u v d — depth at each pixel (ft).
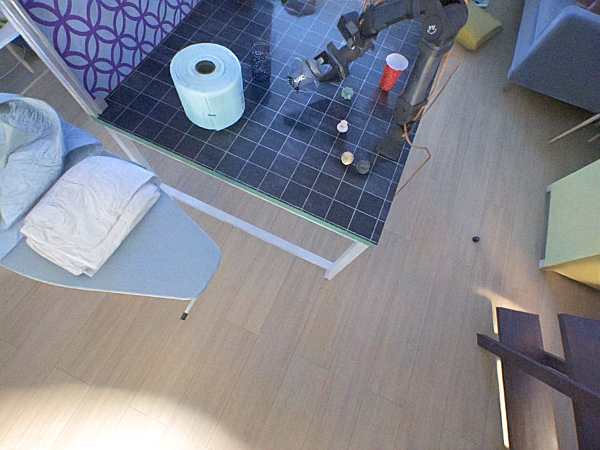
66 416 3.953
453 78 7.194
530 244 5.603
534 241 5.636
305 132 3.249
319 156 3.143
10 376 4.069
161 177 5.443
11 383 4.039
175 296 2.060
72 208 1.987
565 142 6.700
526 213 5.867
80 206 2.000
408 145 3.312
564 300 5.228
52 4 2.371
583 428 3.168
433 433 4.255
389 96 3.578
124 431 3.944
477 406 4.444
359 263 5.149
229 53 2.913
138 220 2.223
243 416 4.124
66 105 5.860
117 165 2.211
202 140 3.087
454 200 5.833
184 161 3.063
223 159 3.021
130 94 3.232
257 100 3.363
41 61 6.222
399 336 4.733
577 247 4.852
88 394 4.066
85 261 2.006
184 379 4.232
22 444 3.800
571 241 5.010
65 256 2.001
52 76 6.100
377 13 2.612
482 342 4.684
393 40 3.986
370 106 3.486
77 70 2.773
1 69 6.047
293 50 3.734
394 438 4.187
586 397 3.071
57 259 2.025
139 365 4.250
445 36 2.226
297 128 3.260
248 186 2.927
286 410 4.198
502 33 8.044
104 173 2.117
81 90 2.800
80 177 2.070
